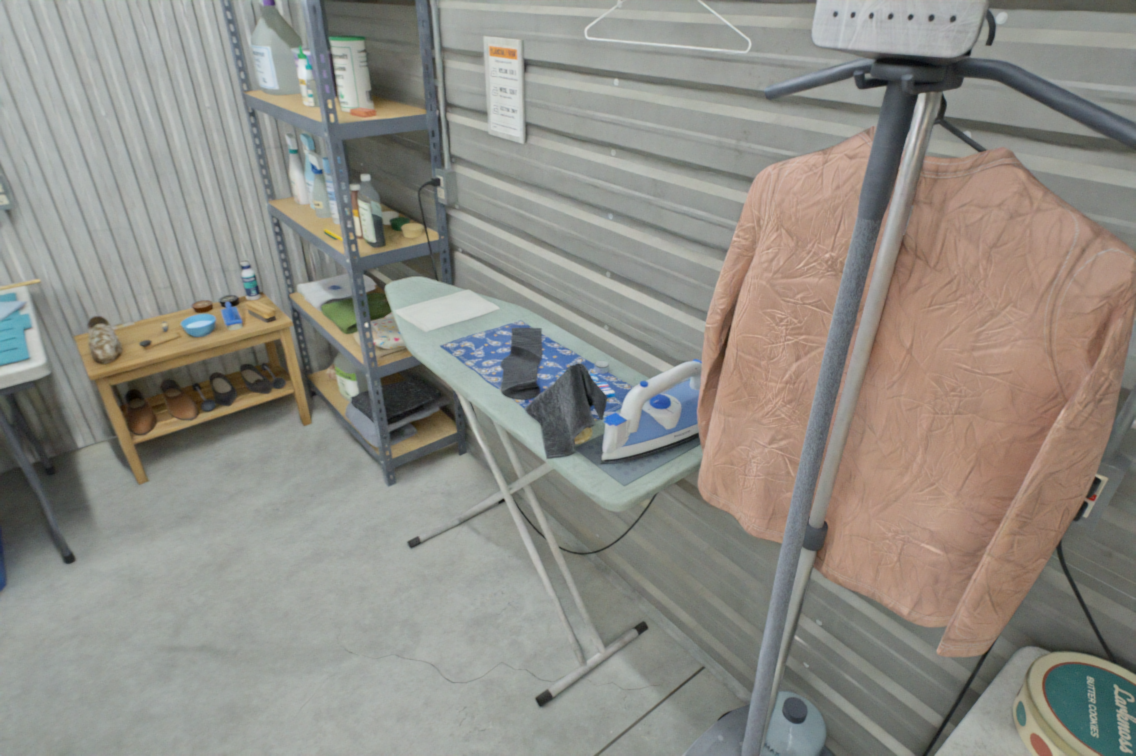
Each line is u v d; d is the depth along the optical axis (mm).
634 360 1719
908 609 947
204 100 2525
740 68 1211
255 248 2861
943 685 1293
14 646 1933
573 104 1590
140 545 2281
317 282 2835
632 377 1589
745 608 1686
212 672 1864
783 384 967
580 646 1946
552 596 1875
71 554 2202
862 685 1458
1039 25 869
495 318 1863
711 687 1835
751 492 1078
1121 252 633
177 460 2686
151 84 2400
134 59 2334
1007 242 693
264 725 1733
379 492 2526
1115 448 920
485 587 2133
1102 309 651
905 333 808
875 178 686
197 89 2497
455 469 2648
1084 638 1054
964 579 881
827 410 816
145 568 2192
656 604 2009
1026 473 784
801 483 867
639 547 1982
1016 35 883
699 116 1316
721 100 1287
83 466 2649
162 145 2489
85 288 2520
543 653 1924
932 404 815
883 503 915
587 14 1468
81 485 2550
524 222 1912
